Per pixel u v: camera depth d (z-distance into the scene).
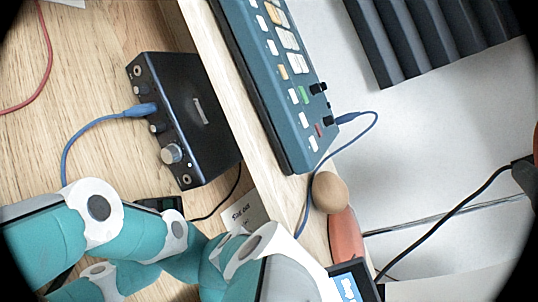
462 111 0.417
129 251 0.067
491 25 0.344
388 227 0.365
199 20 0.252
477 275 0.348
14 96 0.198
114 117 0.259
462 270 0.472
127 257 0.069
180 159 0.307
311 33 0.505
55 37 0.248
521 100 0.366
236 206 0.415
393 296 0.403
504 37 0.330
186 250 0.087
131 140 0.296
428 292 0.375
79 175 0.233
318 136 0.310
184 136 0.306
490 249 0.438
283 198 0.271
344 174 0.544
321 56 0.508
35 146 0.205
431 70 0.412
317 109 0.347
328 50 0.499
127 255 0.069
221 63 0.255
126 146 0.288
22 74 0.209
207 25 0.256
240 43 0.259
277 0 0.352
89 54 0.280
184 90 0.332
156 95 0.300
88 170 0.242
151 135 0.323
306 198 0.320
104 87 0.286
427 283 0.391
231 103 0.258
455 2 0.356
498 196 0.415
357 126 0.509
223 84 0.257
